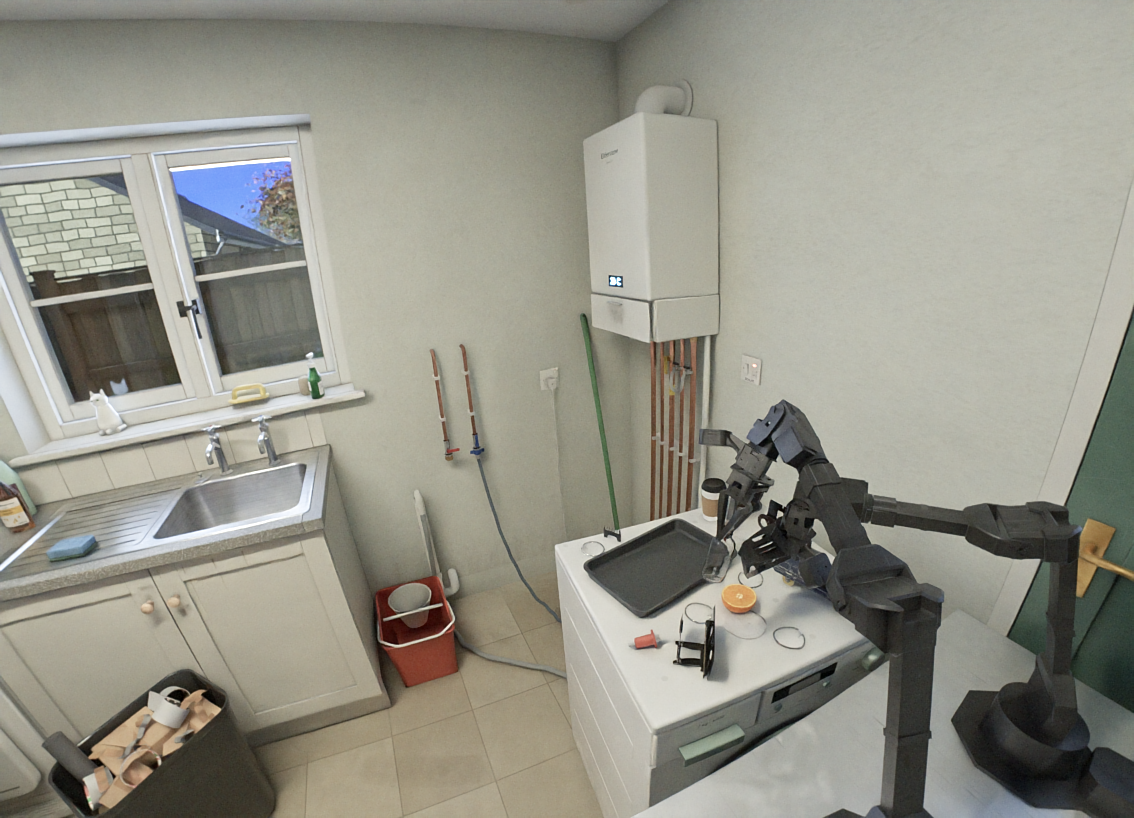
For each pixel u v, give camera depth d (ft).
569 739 4.881
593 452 7.436
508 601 7.182
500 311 6.168
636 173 4.335
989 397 2.703
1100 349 2.111
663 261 4.606
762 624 2.840
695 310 4.941
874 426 3.581
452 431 6.411
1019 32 2.085
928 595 1.417
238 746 3.698
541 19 4.831
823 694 2.744
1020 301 2.427
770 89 3.705
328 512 4.723
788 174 3.796
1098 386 2.148
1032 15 2.014
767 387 4.669
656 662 2.652
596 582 3.357
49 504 4.483
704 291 4.914
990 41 2.215
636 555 3.647
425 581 6.482
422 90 4.909
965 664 2.549
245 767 3.759
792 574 3.091
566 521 7.641
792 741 2.280
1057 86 2.010
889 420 3.441
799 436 2.014
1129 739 1.949
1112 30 1.765
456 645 6.330
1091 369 2.164
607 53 5.575
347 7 4.110
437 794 4.308
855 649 2.651
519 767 4.583
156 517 4.159
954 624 2.856
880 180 3.060
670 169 4.320
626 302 5.074
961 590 3.064
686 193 4.470
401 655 5.354
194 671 3.916
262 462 5.290
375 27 4.493
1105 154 1.913
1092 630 2.339
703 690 2.427
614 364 7.105
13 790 3.435
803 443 1.983
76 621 3.456
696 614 2.997
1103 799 1.663
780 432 2.111
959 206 2.619
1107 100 1.852
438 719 5.180
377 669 5.129
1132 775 1.672
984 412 2.749
